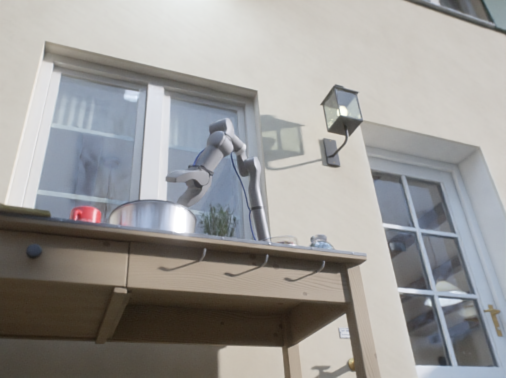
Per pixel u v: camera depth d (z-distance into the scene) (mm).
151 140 2302
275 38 2975
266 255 1329
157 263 1246
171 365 1731
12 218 1125
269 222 2230
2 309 1261
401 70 3330
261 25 2990
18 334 1451
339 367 1979
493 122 3433
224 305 1729
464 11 4502
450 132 3164
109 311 1286
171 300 1647
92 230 1186
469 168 3272
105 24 2487
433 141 3124
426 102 3241
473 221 3121
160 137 2332
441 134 3114
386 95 3107
